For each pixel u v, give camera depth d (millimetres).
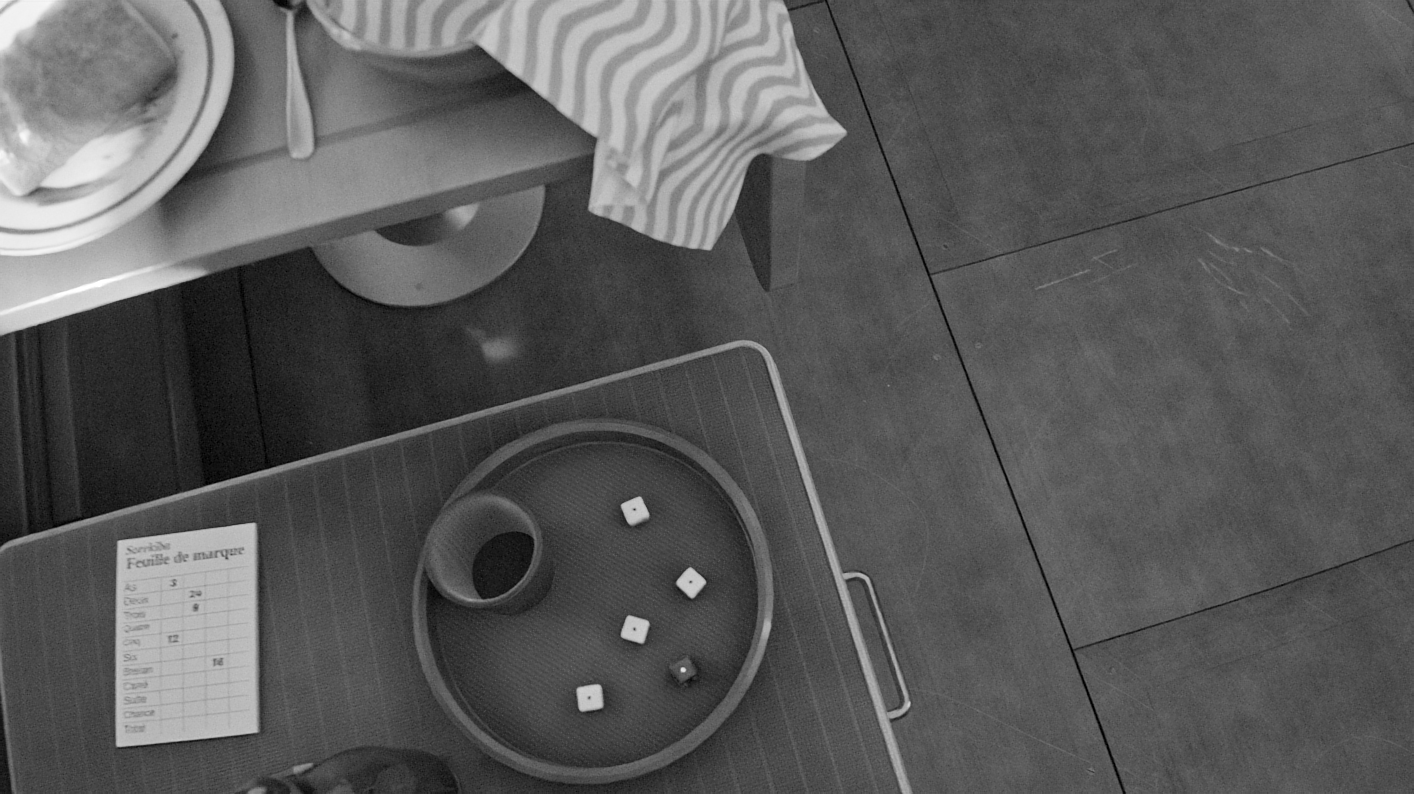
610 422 801
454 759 769
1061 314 1324
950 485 1261
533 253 1378
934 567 1231
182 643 794
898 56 1451
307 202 593
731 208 672
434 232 1364
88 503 977
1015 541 1237
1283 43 1437
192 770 769
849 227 1373
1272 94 1412
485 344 1340
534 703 772
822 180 1396
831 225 1374
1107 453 1266
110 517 840
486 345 1340
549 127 603
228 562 813
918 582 1226
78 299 590
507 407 857
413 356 1338
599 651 782
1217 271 1334
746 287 1351
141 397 1205
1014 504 1251
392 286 1361
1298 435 1264
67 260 588
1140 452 1265
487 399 1317
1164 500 1246
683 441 796
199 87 601
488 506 749
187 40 613
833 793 751
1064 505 1248
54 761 775
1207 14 1455
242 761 770
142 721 777
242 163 603
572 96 549
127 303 1231
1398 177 1367
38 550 830
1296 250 1339
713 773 757
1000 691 1186
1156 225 1357
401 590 805
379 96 613
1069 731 1169
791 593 797
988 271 1346
